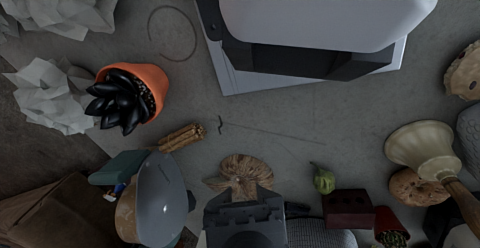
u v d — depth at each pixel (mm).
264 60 100
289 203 408
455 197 212
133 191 322
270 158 348
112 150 405
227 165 358
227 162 358
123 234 308
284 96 275
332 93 262
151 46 263
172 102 311
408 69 230
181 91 296
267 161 354
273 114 295
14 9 186
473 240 272
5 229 1683
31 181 2092
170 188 365
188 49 257
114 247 1700
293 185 381
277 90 271
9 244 2029
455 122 258
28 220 1278
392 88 246
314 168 346
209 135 339
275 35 69
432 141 249
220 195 245
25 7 186
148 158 317
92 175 276
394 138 278
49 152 1728
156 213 324
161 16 239
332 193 361
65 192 1558
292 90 268
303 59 95
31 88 256
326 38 66
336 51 89
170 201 362
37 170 1937
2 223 1638
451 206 311
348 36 62
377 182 342
